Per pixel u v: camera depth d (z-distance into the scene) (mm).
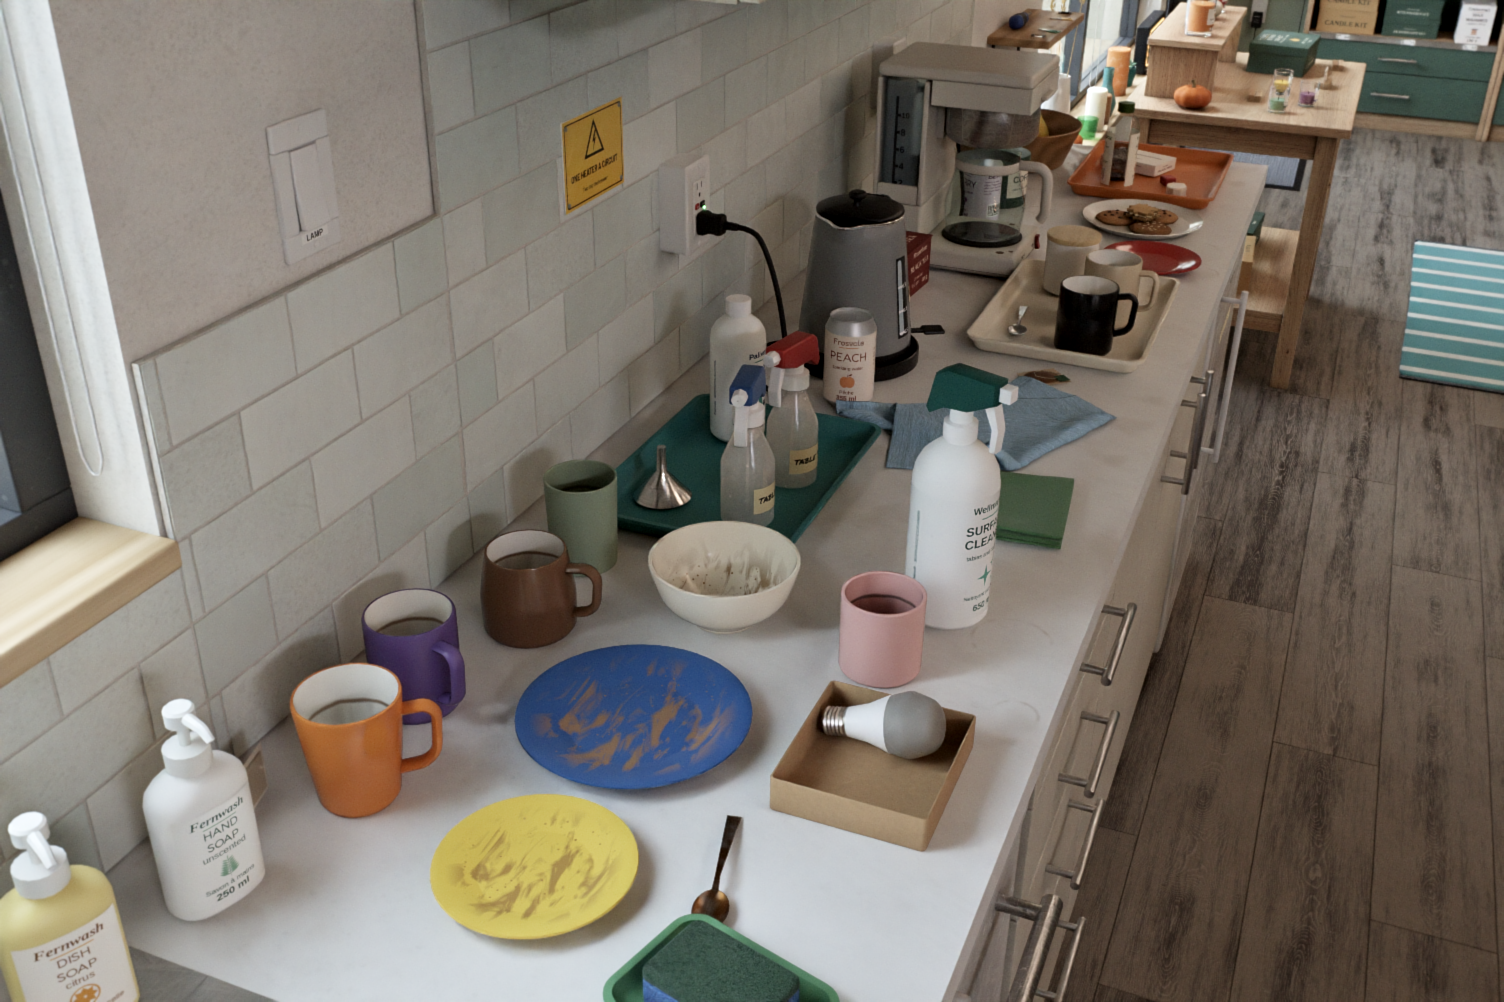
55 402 1112
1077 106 4801
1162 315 2151
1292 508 3598
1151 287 2304
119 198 1032
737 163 2033
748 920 1103
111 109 1010
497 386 1546
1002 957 1571
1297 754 2748
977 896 1129
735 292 2118
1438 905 2404
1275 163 6327
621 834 1161
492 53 1415
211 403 1145
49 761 1060
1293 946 2320
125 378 1071
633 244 1783
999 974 1575
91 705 1088
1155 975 2263
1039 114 2298
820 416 1833
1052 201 2729
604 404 1791
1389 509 3600
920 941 1087
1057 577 1545
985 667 1399
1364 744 2777
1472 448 3906
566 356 1675
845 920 1105
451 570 1530
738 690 1328
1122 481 1740
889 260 1937
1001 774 1258
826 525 1637
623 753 1266
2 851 1036
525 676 1376
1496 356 4457
